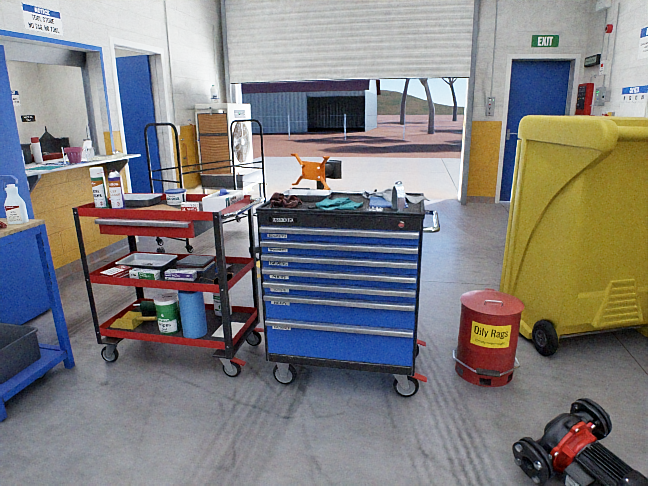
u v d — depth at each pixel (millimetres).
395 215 1808
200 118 5792
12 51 3314
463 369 2241
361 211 1829
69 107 7488
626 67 4529
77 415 1992
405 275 1880
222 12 6288
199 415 2001
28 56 3477
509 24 5797
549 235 2370
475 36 5728
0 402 1910
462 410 2009
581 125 2026
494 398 2088
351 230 1851
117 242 4455
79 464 1700
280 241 1939
